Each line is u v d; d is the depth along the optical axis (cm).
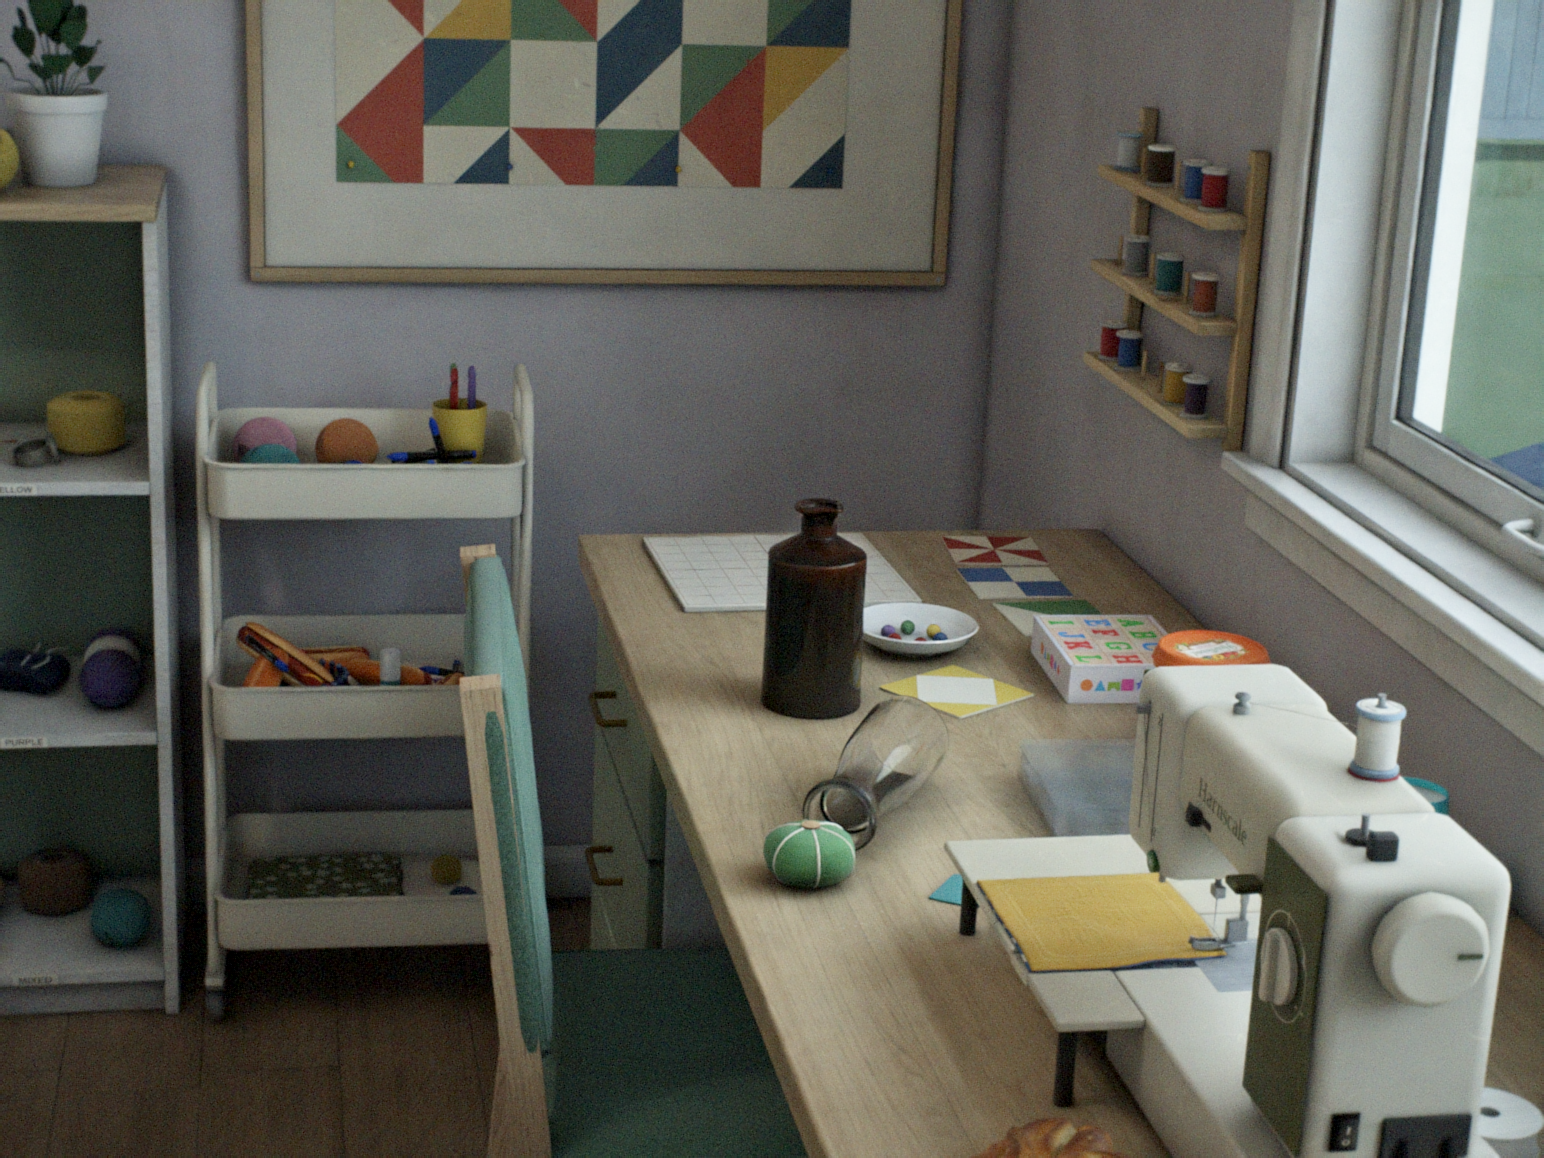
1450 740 235.2
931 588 306.1
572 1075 242.3
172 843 348.6
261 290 363.7
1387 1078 161.2
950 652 283.6
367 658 363.6
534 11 357.5
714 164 368.4
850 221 374.6
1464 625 223.6
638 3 359.8
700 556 312.1
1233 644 254.4
